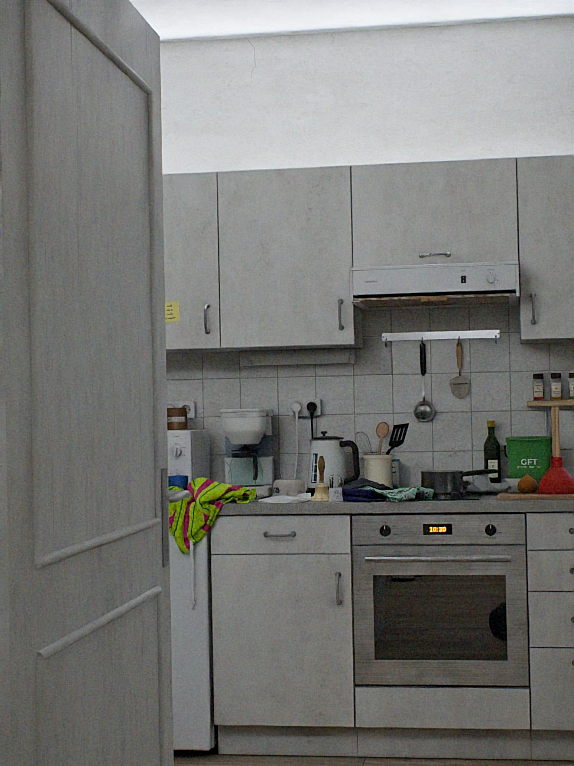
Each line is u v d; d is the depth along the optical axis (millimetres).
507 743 4851
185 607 4944
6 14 2015
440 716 4819
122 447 2608
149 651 2780
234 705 4931
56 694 2174
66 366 2267
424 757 4894
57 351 2221
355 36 5490
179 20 5292
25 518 2047
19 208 2052
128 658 2616
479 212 5075
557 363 5339
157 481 2857
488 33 5409
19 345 2038
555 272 5030
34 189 2096
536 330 5037
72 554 2247
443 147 5429
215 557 4951
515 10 5251
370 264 5134
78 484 2319
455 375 5399
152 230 2867
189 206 5243
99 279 2477
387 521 4860
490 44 5407
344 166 5155
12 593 1983
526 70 5384
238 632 4934
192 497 4955
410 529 4848
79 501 2322
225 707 4936
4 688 1968
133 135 2748
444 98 5431
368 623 4865
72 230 2318
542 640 4770
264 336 5191
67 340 2276
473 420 5385
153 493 2845
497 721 4788
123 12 2692
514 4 5172
